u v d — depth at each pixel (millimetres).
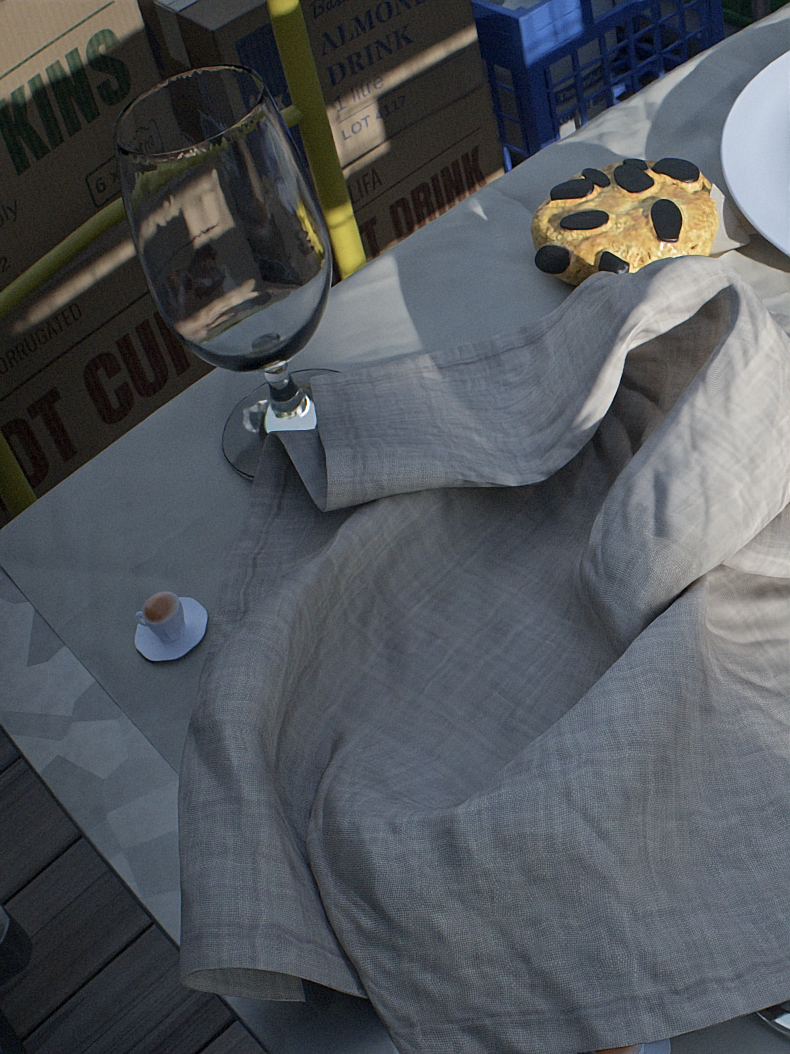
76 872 1409
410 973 347
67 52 1182
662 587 395
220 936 334
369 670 427
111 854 393
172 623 430
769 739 402
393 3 1431
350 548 417
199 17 1311
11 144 1176
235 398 504
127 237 1313
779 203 541
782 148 566
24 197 1216
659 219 521
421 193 1607
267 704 374
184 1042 1293
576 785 354
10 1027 1270
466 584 445
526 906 348
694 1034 357
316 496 436
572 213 528
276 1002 365
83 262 1285
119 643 439
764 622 431
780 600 435
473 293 533
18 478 1052
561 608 437
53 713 424
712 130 590
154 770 410
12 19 1113
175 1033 1299
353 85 1454
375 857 353
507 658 428
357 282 536
